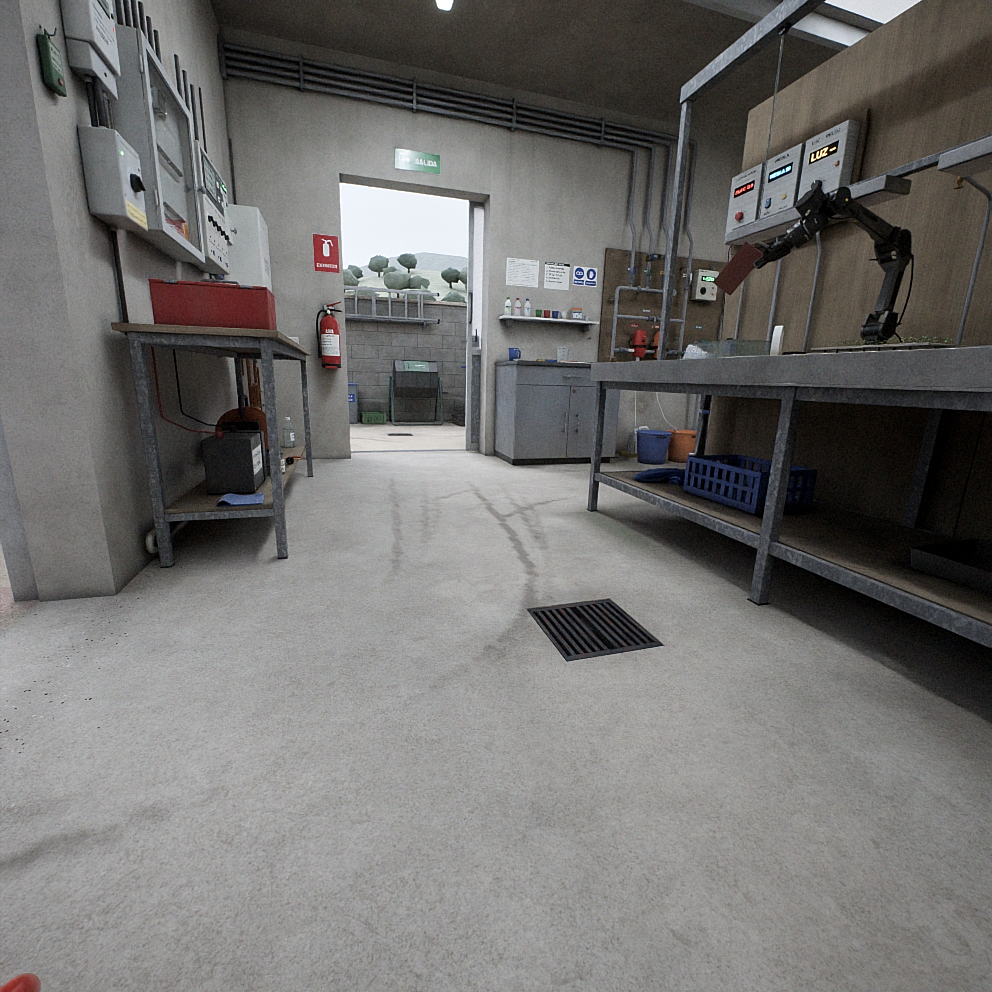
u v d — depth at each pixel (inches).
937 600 44.34
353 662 46.98
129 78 62.28
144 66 62.46
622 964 23.05
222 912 24.77
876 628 56.41
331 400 155.02
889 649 51.89
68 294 51.68
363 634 52.11
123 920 24.22
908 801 32.64
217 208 96.27
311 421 154.69
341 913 24.93
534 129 152.28
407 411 297.96
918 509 66.87
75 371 52.89
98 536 57.26
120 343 63.41
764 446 96.19
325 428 156.46
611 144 160.51
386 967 22.67
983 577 46.01
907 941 24.23
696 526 95.17
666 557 77.75
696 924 24.86
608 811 31.40
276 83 131.62
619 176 165.89
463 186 151.89
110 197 56.76
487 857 28.14
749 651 50.85
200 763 34.26
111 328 61.09
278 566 69.72
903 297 70.89
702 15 121.32
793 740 38.13
